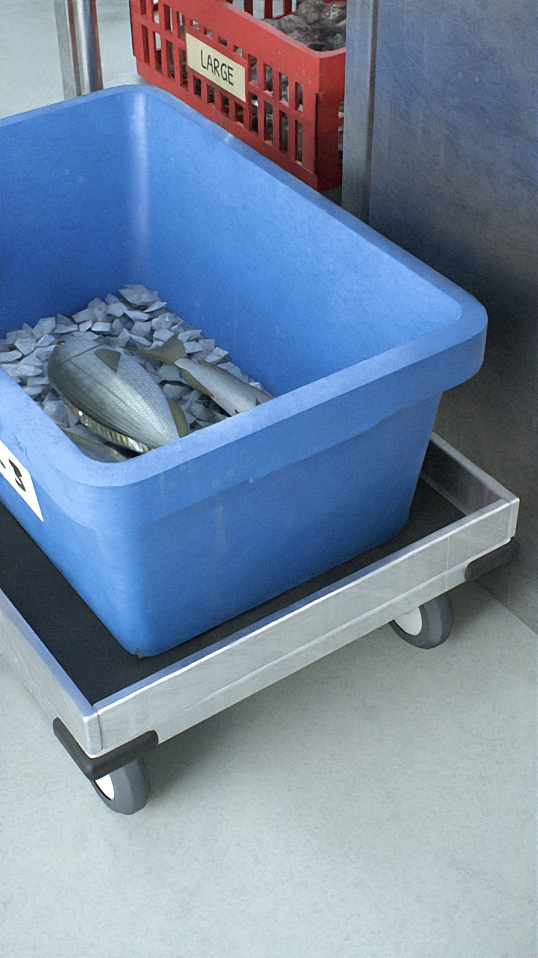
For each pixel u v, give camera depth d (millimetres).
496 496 1242
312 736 1296
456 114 1185
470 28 1130
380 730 1301
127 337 1449
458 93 1173
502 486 1246
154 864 1190
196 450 974
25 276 1449
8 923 1147
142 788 1178
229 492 1055
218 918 1150
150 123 1430
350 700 1329
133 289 1516
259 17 2613
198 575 1100
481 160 1181
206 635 1165
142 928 1143
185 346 1433
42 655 1092
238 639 1104
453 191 1228
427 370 1072
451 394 1351
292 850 1200
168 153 1419
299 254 1278
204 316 1456
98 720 1053
